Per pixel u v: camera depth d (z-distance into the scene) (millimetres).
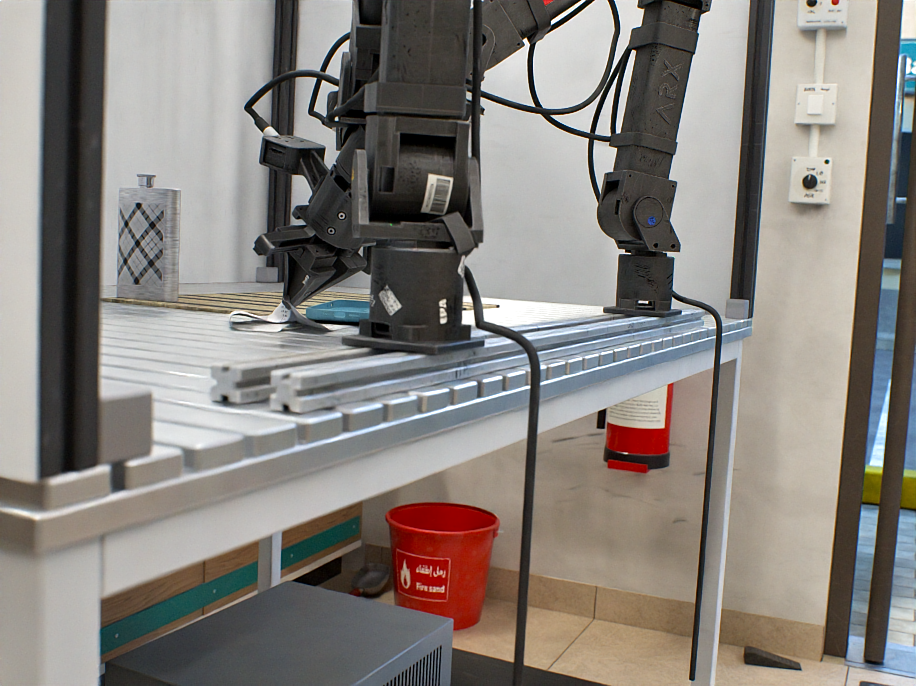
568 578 2583
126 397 397
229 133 1740
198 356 743
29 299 354
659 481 2470
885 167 2256
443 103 654
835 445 2298
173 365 683
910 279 2239
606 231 1142
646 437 2311
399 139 668
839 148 2251
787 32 2279
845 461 2334
